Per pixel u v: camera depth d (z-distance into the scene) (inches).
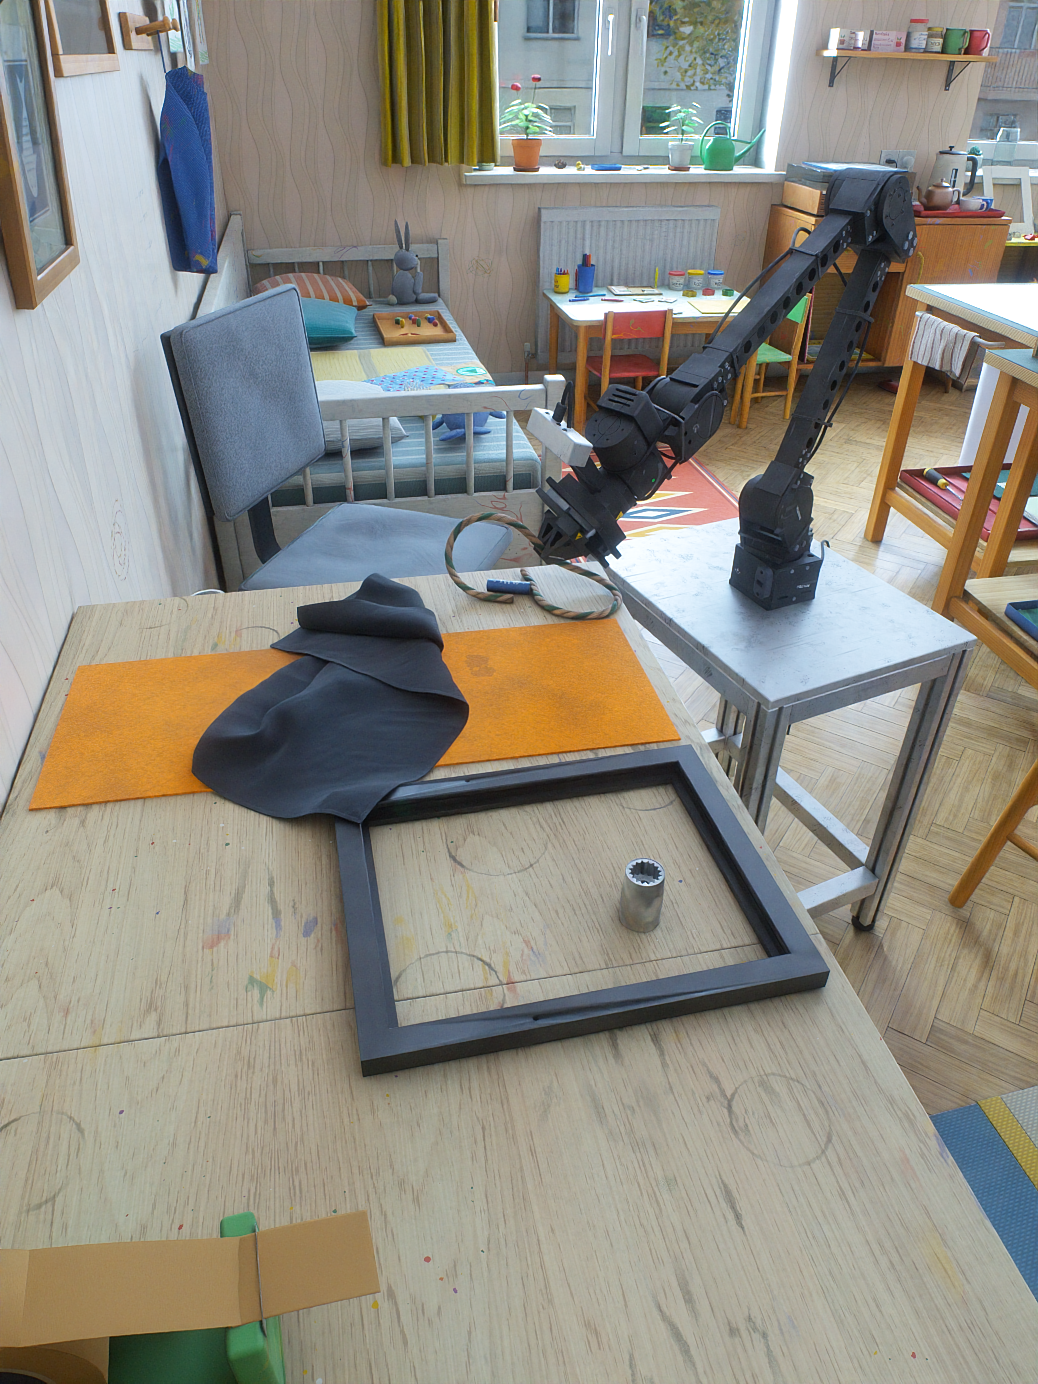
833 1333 18.09
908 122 154.50
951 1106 54.18
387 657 37.64
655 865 26.15
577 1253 19.34
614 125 153.41
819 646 50.77
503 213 150.64
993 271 154.53
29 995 24.44
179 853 28.85
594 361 144.94
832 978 25.22
